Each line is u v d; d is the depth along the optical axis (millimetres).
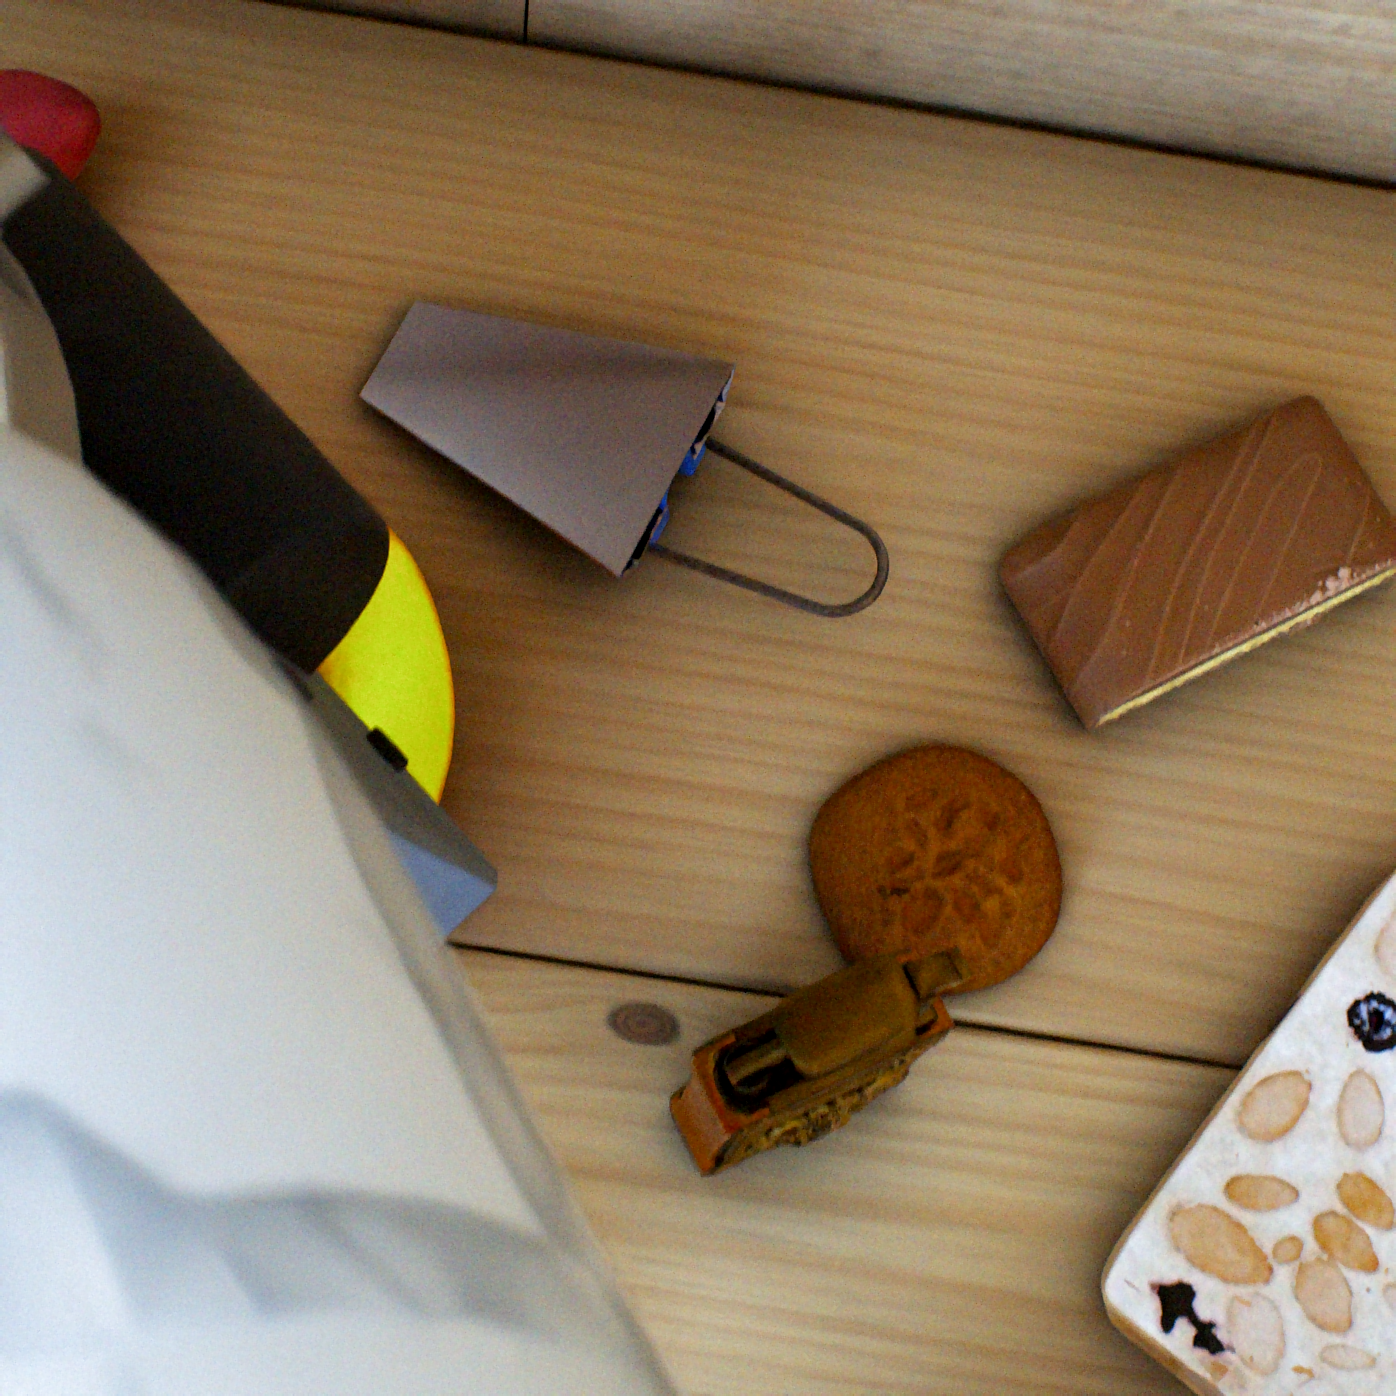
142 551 144
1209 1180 444
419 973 129
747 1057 393
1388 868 476
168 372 310
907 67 504
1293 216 512
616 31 507
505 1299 109
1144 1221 441
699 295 498
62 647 127
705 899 465
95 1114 104
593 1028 457
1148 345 502
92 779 120
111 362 307
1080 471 494
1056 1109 460
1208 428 498
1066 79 501
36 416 253
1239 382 501
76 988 109
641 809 469
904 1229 452
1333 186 514
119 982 111
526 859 465
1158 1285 438
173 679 132
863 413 494
